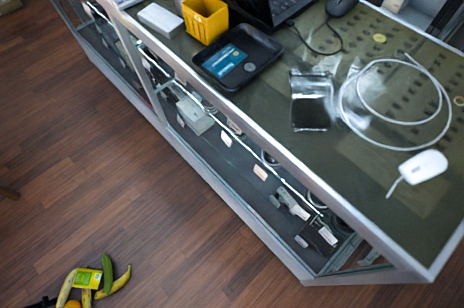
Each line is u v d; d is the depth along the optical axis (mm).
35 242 1302
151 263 1247
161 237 1299
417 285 1181
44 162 1497
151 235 1305
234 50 572
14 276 1236
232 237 1292
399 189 434
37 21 2042
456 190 431
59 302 1147
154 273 1228
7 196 1345
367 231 416
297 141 478
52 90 1731
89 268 1244
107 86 1736
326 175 447
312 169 453
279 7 615
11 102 1694
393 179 442
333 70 551
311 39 593
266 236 1077
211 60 560
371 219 413
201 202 1373
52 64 1835
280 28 612
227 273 1221
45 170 1475
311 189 472
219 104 543
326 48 580
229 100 522
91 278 1142
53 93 1720
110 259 1259
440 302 1150
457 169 447
